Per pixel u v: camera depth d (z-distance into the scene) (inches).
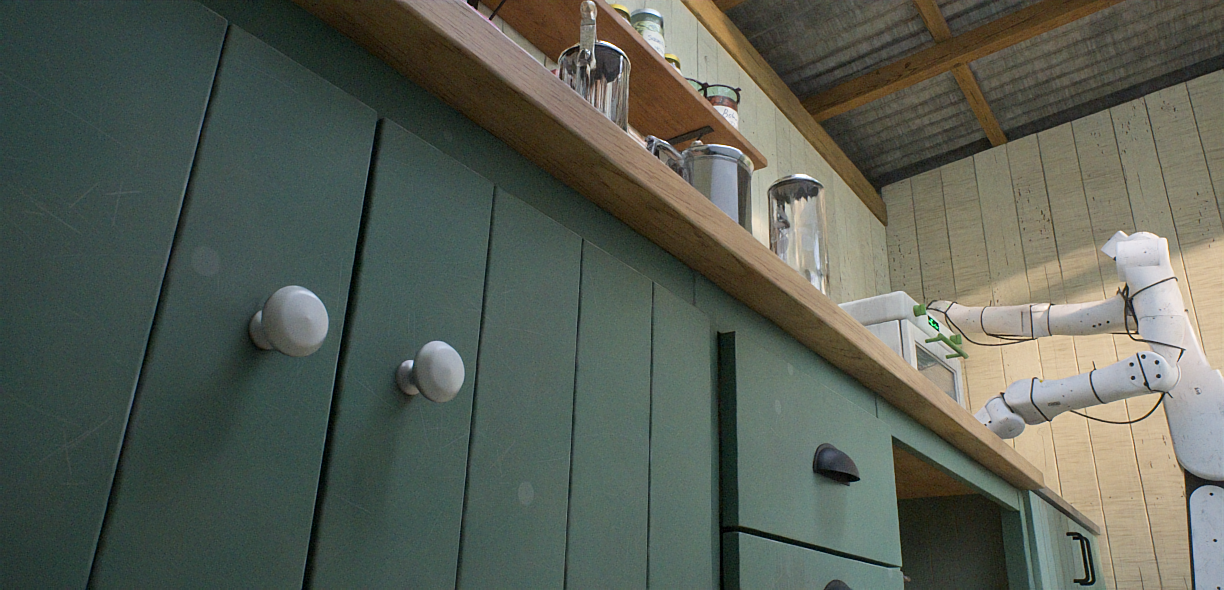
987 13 105.64
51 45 14.37
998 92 120.42
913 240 132.25
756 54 102.96
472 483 20.40
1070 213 119.92
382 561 17.85
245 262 16.59
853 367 44.18
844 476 39.62
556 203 26.73
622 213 29.19
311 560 16.62
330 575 16.78
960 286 125.63
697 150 38.65
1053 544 80.34
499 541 20.75
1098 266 115.55
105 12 15.24
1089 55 114.25
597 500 24.23
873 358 42.84
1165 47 112.62
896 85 110.39
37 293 13.47
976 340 121.74
